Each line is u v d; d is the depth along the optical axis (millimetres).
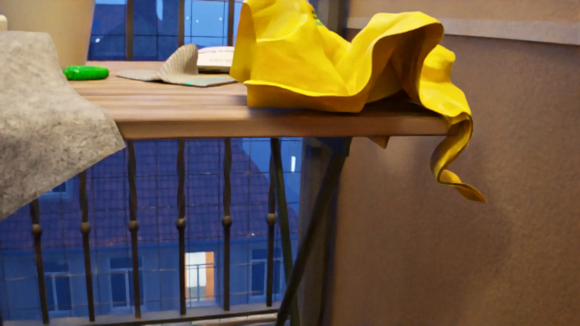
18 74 383
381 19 455
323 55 431
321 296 1160
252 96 413
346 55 460
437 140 757
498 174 625
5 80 369
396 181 884
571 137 508
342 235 1127
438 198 758
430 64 498
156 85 559
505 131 610
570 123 509
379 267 954
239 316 1299
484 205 653
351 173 1072
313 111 438
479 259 664
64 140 351
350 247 1085
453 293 723
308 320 1166
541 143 551
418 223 816
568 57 508
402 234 867
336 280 1167
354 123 424
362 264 1028
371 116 430
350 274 1088
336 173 547
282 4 432
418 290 818
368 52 386
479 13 653
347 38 1073
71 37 677
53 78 408
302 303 1166
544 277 549
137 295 1221
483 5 644
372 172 975
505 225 613
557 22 516
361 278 1034
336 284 1168
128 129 372
